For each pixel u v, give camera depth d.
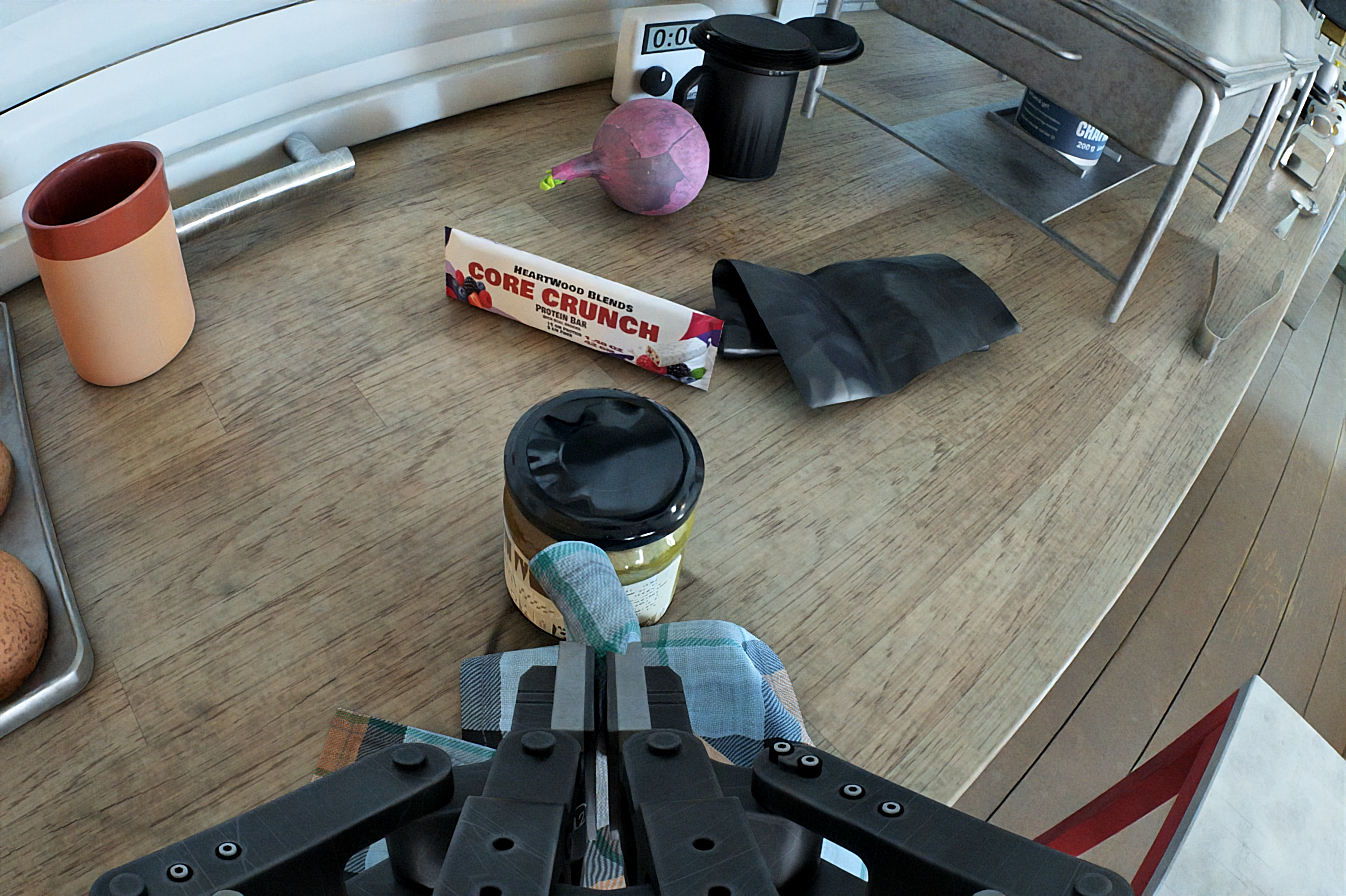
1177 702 1.380
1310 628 1.548
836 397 0.410
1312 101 1.260
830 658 0.326
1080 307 0.535
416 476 0.356
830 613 0.341
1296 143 1.135
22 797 0.218
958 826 0.097
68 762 0.235
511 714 0.282
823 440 0.407
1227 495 1.811
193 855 0.080
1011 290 0.530
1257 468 1.910
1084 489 0.413
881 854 0.096
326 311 0.418
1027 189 0.569
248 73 0.444
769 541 0.361
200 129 0.447
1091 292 0.552
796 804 0.106
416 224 0.480
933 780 0.294
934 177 0.625
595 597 0.162
